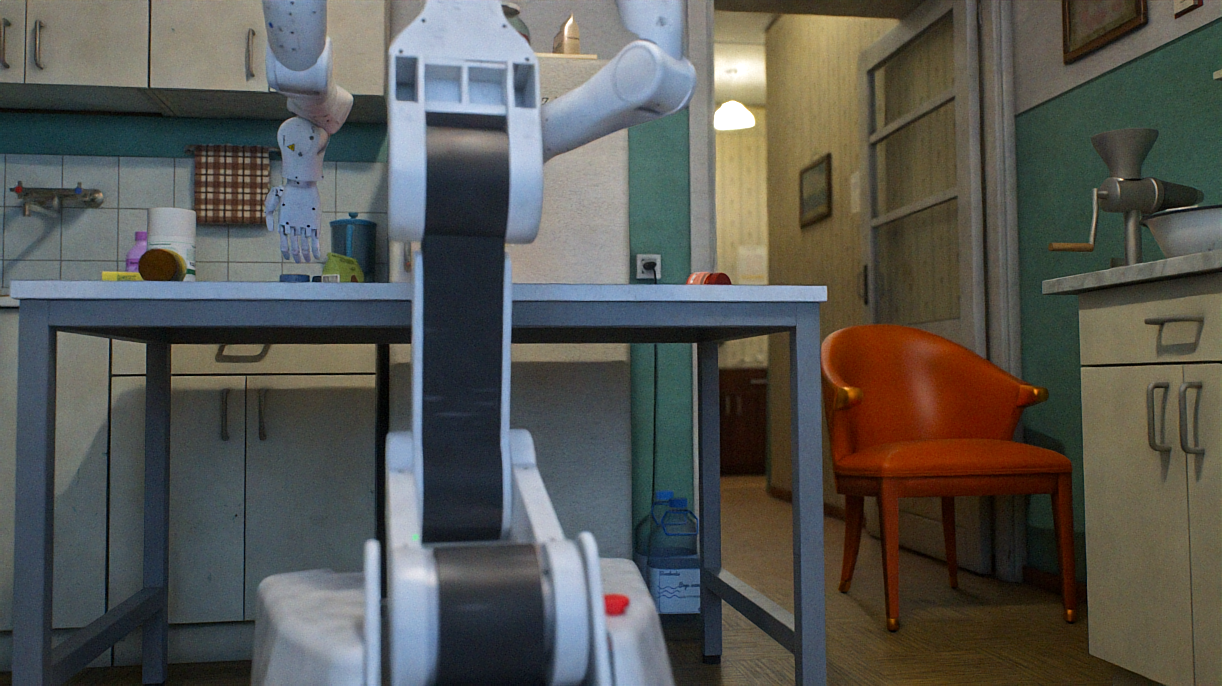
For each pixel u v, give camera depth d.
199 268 3.002
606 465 2.526
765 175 7.747
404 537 1.191
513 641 1.066
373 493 2.486
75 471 2.386
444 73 1.419
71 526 2.379
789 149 5.672
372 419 2.495
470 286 1.402
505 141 1.376
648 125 3.233
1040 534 3.266
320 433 2.474
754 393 7.303
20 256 2.929
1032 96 3.309
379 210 3.089
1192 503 1.781
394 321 1.661
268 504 2.448
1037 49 3.281
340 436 2.481
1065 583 2.777
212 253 3.009
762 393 7.312
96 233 2.963
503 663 1.069
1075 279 2.066
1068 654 2.459
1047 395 2.961
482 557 1.107
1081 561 3.054
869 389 3.290
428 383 1.407
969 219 3.520
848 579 3.189
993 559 3.517
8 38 2.673
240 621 2.473
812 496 1.754
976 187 3.512
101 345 2.409
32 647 1.554
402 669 1.045
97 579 2.382
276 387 2.464
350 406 2.488
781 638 1.847
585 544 1.175
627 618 1.181
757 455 7.284
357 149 3.092
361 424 2.490
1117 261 2.217
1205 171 2.552
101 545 2.387
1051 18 3.204
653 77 1.417
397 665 1.043
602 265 2.549
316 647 1.099
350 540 2.473
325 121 1.880
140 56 2.721
